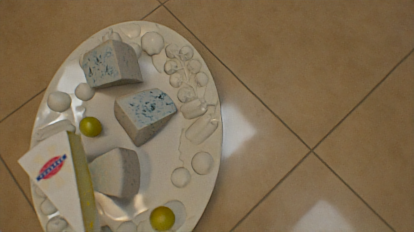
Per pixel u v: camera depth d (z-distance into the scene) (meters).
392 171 0.423
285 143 0.439
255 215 0.407
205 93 0.438
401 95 0.461
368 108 0.455
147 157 0.426
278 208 0.409
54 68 0.489
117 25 0.473
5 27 0.518
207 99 0.434
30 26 0.517
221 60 0.488
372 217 0.403
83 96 0.445
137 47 0.470
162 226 0.341
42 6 0.531
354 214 0.405
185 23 0.513
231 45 0.497
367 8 0.516
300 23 0.508
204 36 0.504
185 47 0.452
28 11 0.528
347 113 0.453
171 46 0.458
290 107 0.458
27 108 0.466
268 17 0.514
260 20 0.512
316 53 0.488
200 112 0.427
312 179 0.421
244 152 0.436
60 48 0.501
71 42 0.505
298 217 0.405
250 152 0.436
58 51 0.499
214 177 0.390
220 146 0.403
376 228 0.398
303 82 0.472
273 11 0.518
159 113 0.410
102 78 0.418
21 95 0.474
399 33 0.498
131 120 0.370
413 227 0.398
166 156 0.426
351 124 0.447
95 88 0.450
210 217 0.407
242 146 0.439
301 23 0.508
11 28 0.517
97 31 0.511
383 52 0.487
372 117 0.450
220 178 0.424
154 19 0.517
